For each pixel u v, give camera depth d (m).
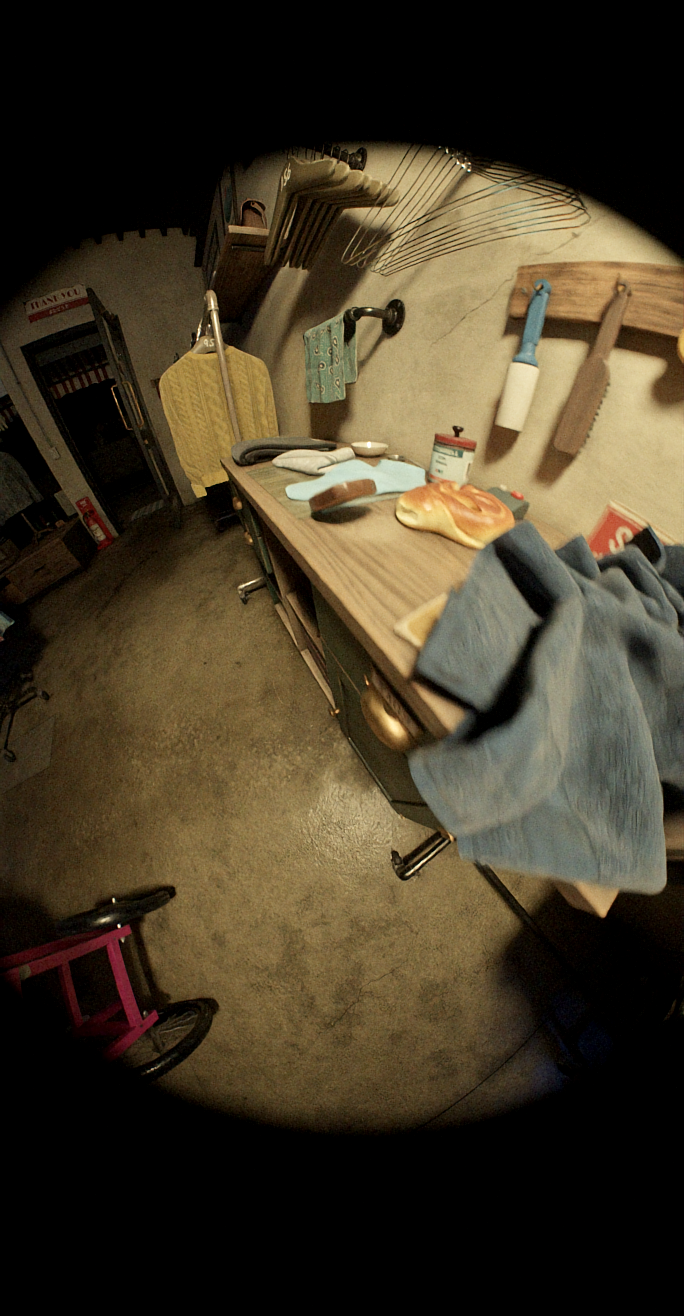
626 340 0.098
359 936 0.468
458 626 0.120
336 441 0.714
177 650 1.108
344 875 0.594
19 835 0.384
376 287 0.267
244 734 0.876
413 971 0.390
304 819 0.703
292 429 0.955
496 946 0.415
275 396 0.921
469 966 0.384
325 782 0.788
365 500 0.320
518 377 0.210
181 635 1.171
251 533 0.649
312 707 0.967
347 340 0.368
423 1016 0.287
